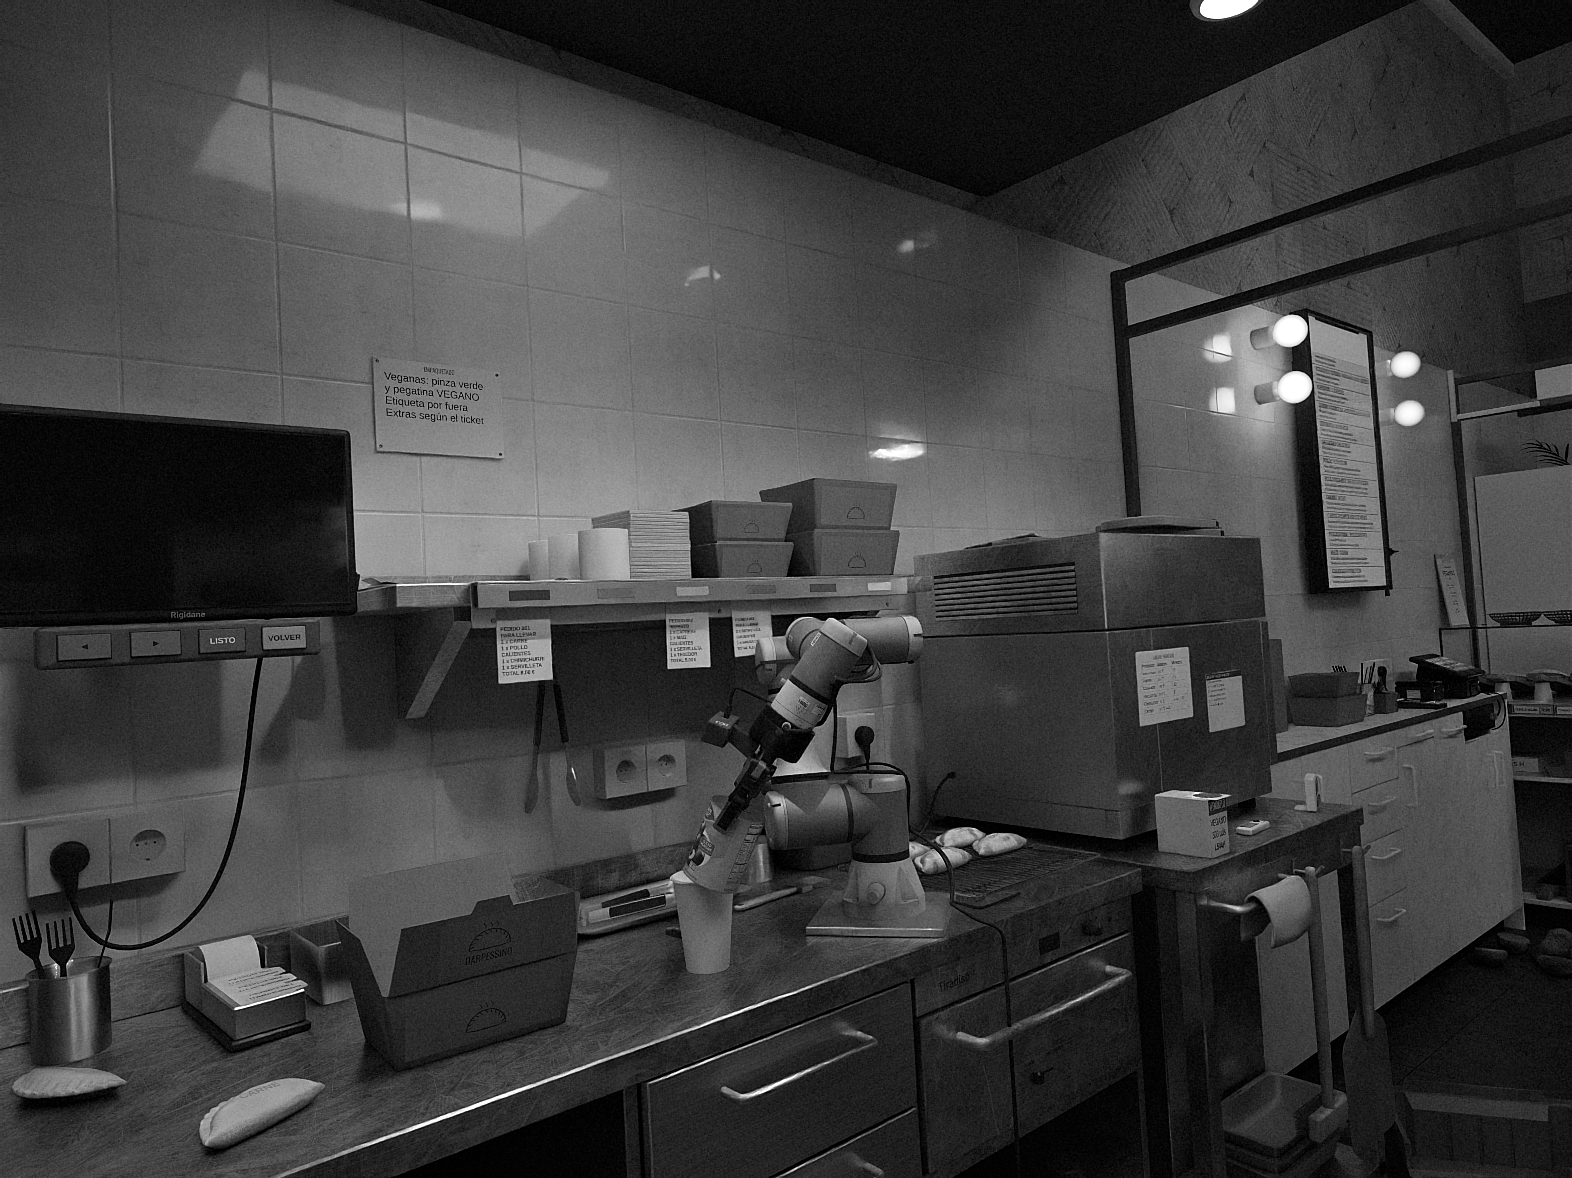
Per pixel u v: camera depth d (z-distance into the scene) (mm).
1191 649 2085
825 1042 1310
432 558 1633
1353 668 3847
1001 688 2087
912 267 2410
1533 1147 2372
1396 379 4313
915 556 2265
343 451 1362
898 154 2333
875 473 2286
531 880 1680
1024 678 2043
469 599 1375
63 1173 924
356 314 1582
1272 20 1879
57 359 1334
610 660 1826
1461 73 5130
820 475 2179
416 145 1660
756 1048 1240
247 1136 965
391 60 1643
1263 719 2261
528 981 1184
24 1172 930
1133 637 1951
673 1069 1162
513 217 1762
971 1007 1503
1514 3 4993
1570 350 5379
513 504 1727
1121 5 1806
